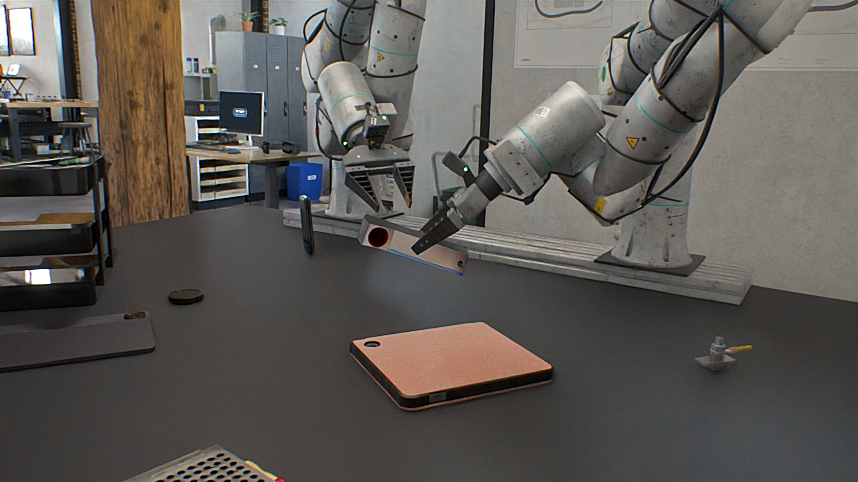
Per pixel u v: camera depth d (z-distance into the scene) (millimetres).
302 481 644
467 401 820
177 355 929
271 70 7274
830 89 2006
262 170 7363
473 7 4359
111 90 2521
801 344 1048
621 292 1292
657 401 837
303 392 830
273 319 1082
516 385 855
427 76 4046
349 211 1698
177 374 869
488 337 983
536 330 1071
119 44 2451
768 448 733
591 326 1098
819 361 982
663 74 963
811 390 883
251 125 5472
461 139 4466
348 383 859
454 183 4471
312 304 1162
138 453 683
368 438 726
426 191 4211
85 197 7274
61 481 631
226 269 1361
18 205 6709
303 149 7837
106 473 647
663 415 801
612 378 900
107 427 732
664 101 978
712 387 882
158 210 2615
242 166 7079
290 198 7488
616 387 873
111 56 2495
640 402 833
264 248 1543
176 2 2555
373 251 1549
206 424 745
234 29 8812
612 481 661
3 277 1252
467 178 1129
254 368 895
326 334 1025
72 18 10809
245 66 6980
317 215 1712
